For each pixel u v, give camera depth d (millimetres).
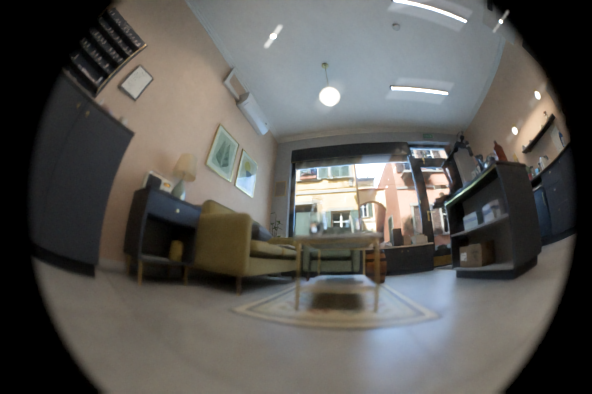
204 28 1153
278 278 2272
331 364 300
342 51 1742
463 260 1019
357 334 477
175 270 1175
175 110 1182
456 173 2613
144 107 838
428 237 2474
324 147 3503
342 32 1438
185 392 113
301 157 3568
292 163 3703
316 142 3579
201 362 233
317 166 3488
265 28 1402
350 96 2559
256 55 1825
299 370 276
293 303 945
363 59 1815
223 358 281
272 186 3463
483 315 272
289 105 2852
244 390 177
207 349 302
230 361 276
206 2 783
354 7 1025
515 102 694
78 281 191
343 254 1845
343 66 1995
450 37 885
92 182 373
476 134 2130
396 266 2254
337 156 3351
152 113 936
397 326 482
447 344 239
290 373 262
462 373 98
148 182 881
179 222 977
